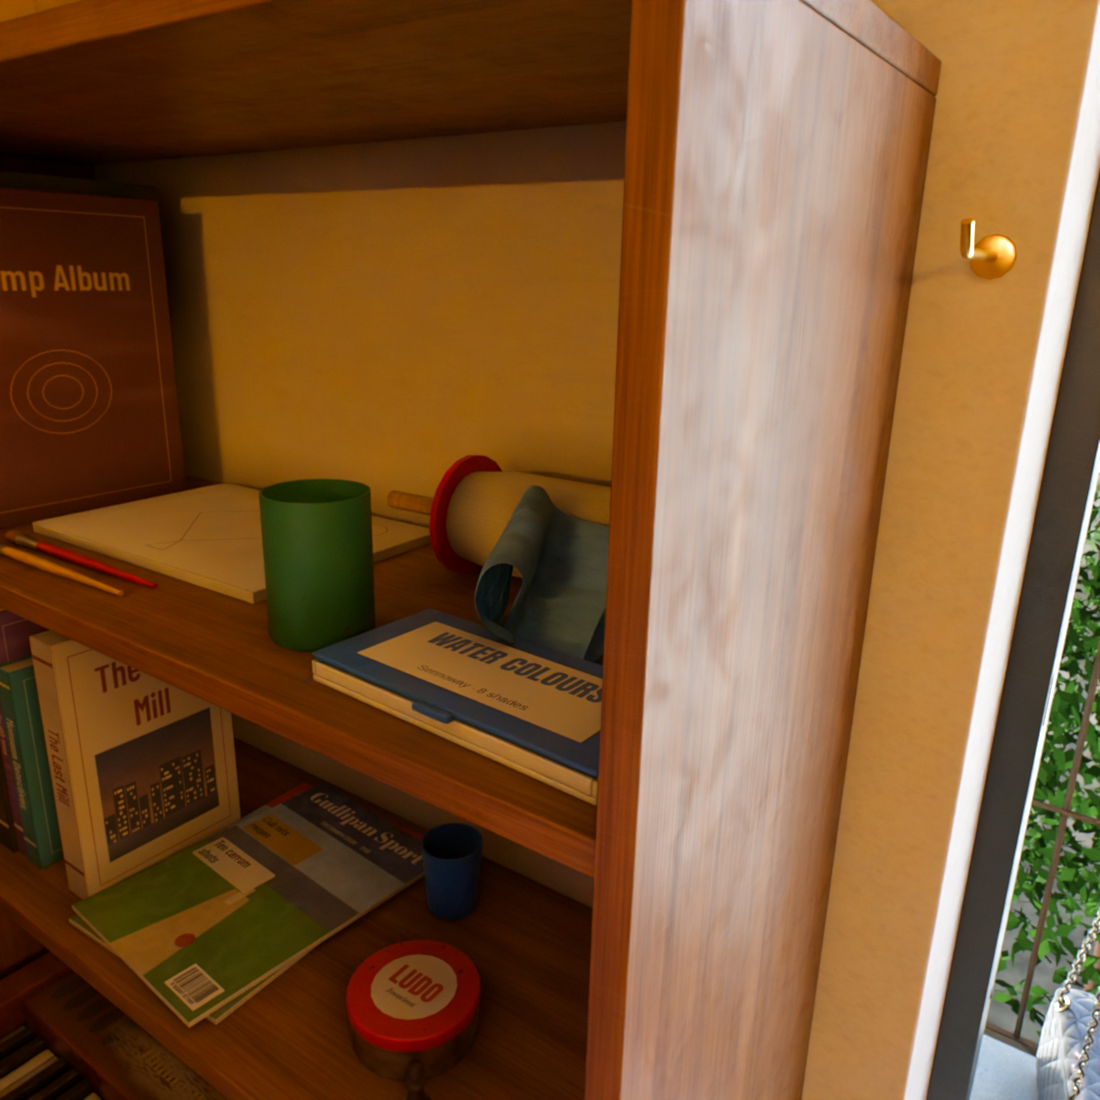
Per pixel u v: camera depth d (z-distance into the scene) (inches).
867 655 22.89
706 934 16.84
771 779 18.42
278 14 14.07
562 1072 23.82
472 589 25.02
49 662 27.14
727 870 17.16
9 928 39.75
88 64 17.97
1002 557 20.72
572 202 24.43
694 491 12.75
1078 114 17.88
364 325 29.96
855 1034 25.66
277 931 28.16
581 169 24.05
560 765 15.28
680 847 14.90
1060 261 19.47
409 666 18.46
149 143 29.59
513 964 27.49
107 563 26.44
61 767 28.37
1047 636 25.27
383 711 18.00
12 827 31.85
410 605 23.72
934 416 20.67
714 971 17.67
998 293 19.36
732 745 16.07
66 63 17.92
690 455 12.43
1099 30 17.87
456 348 27.92
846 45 14.34
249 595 23.56
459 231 26.83
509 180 25.42
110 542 27.34
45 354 29.61
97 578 25.17
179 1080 34.36
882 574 22.20
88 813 28.93
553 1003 26.06
